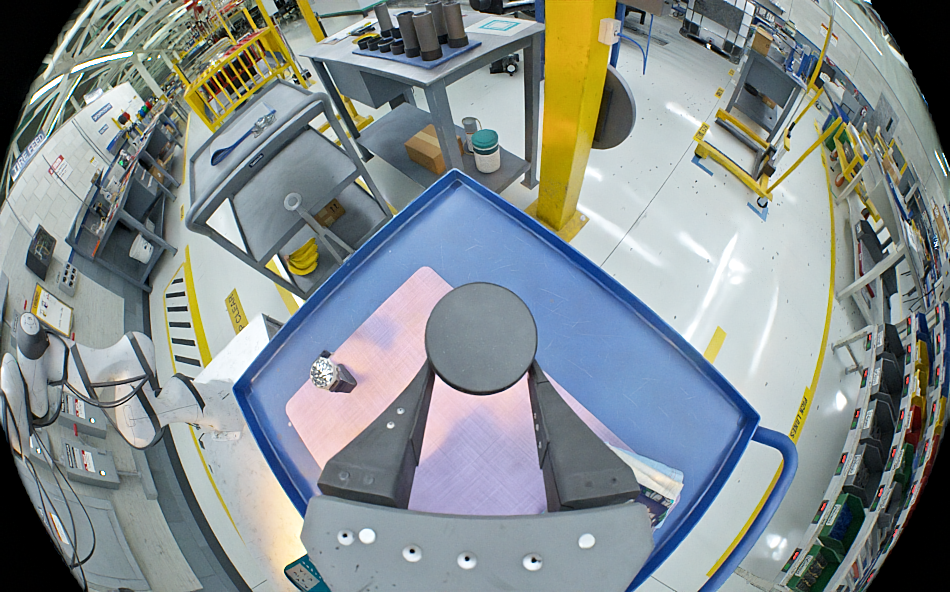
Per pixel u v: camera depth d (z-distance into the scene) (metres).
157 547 0.447
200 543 0.801
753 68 1.147
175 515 0.791
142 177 1.701
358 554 0.067
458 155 0.997
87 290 0.898
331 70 1.184
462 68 0.730
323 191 1.089
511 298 0.181
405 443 0.121
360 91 1.169
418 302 0.466
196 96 2.102
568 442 0.120
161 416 0.344
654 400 0.362
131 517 0.417
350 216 1.451
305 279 1.342
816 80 1.957
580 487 0.097
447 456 0.372
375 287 0.490
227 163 0.793
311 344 0.466
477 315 0.176
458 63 0.679
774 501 0.184
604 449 0.114
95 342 0.853
